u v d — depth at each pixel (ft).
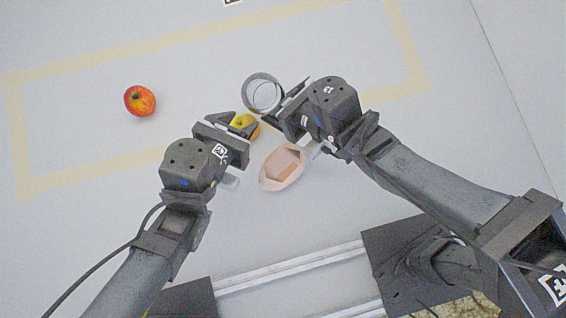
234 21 2.936
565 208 2.587
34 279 2.515
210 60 2.864
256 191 2.644
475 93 2.805
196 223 1.657
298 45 2.892
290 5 2.967
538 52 2.448
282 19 2.941
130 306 1.255
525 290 1.086
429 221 2.481
